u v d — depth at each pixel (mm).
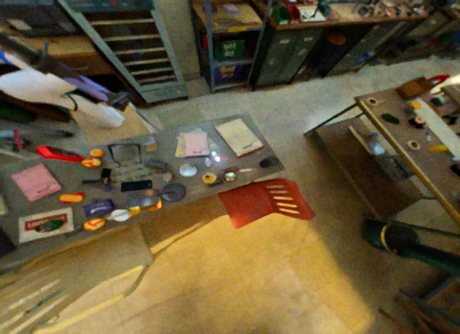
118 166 665
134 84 1304
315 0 1336
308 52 1593
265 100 1966
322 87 2203
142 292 1195
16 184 588
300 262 1443
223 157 755
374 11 1441
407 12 1516
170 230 1353
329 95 2176
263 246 1434
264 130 1825
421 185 1948
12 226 548
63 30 900
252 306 1280
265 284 1343
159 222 1359
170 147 728
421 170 1002
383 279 1517
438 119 1178
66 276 781
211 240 1381
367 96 1137
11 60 433
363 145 1703
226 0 1204
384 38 2434
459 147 1119
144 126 865
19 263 1134
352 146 1700
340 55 1913
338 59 1956
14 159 1330
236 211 1087
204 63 1764
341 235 1585
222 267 1331
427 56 2860
